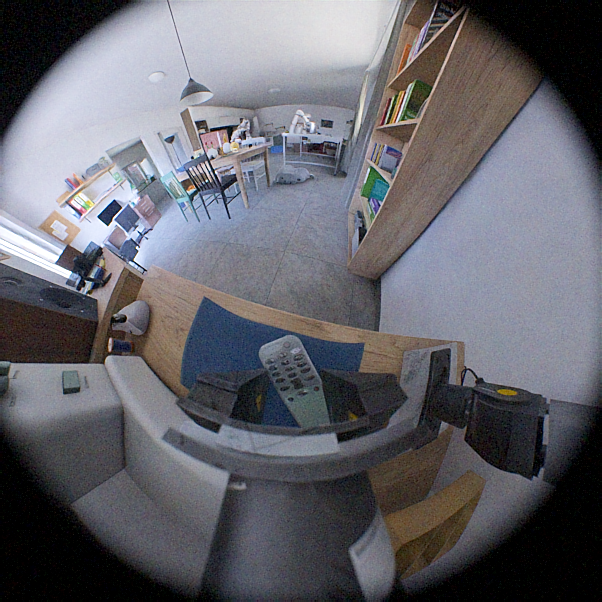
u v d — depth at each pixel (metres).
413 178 0.242
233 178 0.996
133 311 0.109
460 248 0.205
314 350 0.145
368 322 0.881
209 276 1.010
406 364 0.121
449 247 0.264
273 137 3.457
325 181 1.795
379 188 0.647
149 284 0.174
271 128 3.076
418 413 0.076
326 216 1.322
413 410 0.081
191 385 0.111
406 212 0.399
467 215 0.141
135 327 0.108
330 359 0.140
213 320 0.154
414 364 0.115
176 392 0.101
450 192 0.174
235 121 1.710
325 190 1.617
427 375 0.103
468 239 0.160
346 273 1.037
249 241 1.156
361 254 0.801
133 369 0.065
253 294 0.955
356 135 1.224
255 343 0.146
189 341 0.139
